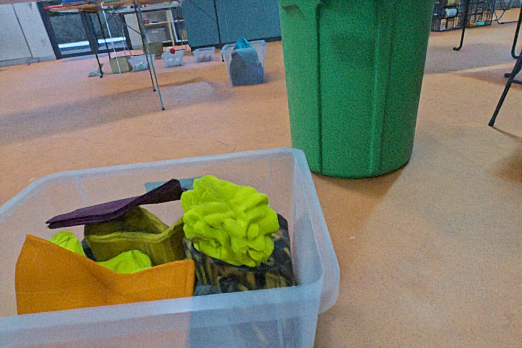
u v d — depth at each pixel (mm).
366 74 924
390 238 813
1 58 7078
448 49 3204
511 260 709
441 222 848
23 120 2365
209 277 504
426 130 1414
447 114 1566
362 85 940
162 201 567
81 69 5009
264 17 5622
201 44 5617
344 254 779
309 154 1134
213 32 5573
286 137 1512
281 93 2289
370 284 690
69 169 1436
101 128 1966
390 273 711
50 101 2917
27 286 414
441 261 727
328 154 1077
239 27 5615
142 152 1531
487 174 1038
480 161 1118
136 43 7437
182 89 2784
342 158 1062
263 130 1632
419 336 575
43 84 3952
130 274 469
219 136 1620
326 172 1114
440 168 1103
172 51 4125
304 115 1080
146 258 518
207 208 450
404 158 1112
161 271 463
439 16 4513
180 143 1587
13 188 1317
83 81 3828
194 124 1843
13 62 7140
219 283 483
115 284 463
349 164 1065
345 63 921
